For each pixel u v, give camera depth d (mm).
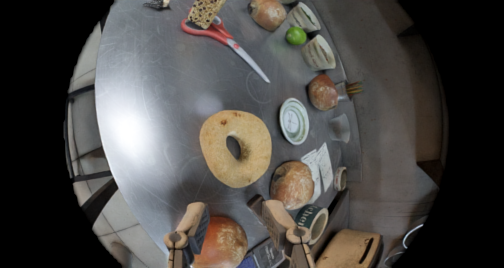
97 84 92
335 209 439
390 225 345
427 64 151
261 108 257
